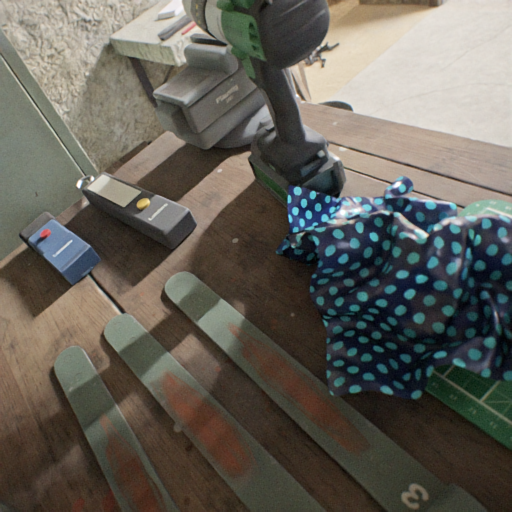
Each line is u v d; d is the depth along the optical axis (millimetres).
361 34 2517
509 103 1713
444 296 312
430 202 366
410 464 286
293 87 683
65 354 471
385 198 401
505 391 293
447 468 280
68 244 568
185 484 336
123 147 1721
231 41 375
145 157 697
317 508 289
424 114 1859
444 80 1959
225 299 442
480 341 289
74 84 1531
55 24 1430
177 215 514
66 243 572
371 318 347
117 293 510
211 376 390
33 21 1391
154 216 530
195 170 618
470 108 1777
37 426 427
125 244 566
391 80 2111
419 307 321
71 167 710
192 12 429
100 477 367
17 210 689
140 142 1759
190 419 365
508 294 324
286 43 321
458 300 311
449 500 252
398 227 323
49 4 1400
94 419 402
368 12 2663
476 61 1961
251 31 330
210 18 392
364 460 298
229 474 325
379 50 2329
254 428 345
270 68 393
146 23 1461
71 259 544
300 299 408
